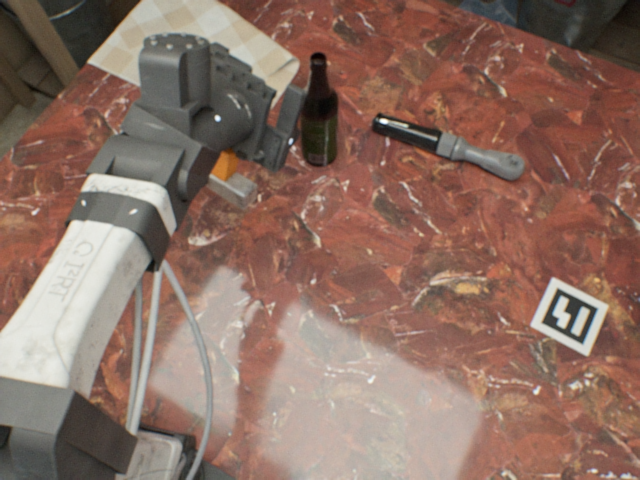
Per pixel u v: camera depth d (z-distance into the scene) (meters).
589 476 0.708
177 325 0.803
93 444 0.345
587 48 1.556
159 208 0.426
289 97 0.577
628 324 0.787
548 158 0.903
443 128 0.932
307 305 0.811
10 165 0.924
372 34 1.022
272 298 0.817
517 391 0.753
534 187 0.882
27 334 0.344
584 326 0.787
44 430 0.304
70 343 0.346
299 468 0.720
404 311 0.803
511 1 1.695
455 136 0.881
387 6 1.049
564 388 0.753
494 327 0.790
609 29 1.672
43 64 1.829
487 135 0.924
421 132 0.889
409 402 0.751
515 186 0.883
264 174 0.904
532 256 0.834
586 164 0.897
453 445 0.727
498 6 1.693
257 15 1.048
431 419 0.741
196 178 0.476
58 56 1.427
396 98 0.960
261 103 0.569
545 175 0.890
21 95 1.825
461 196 0.878
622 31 1.668
